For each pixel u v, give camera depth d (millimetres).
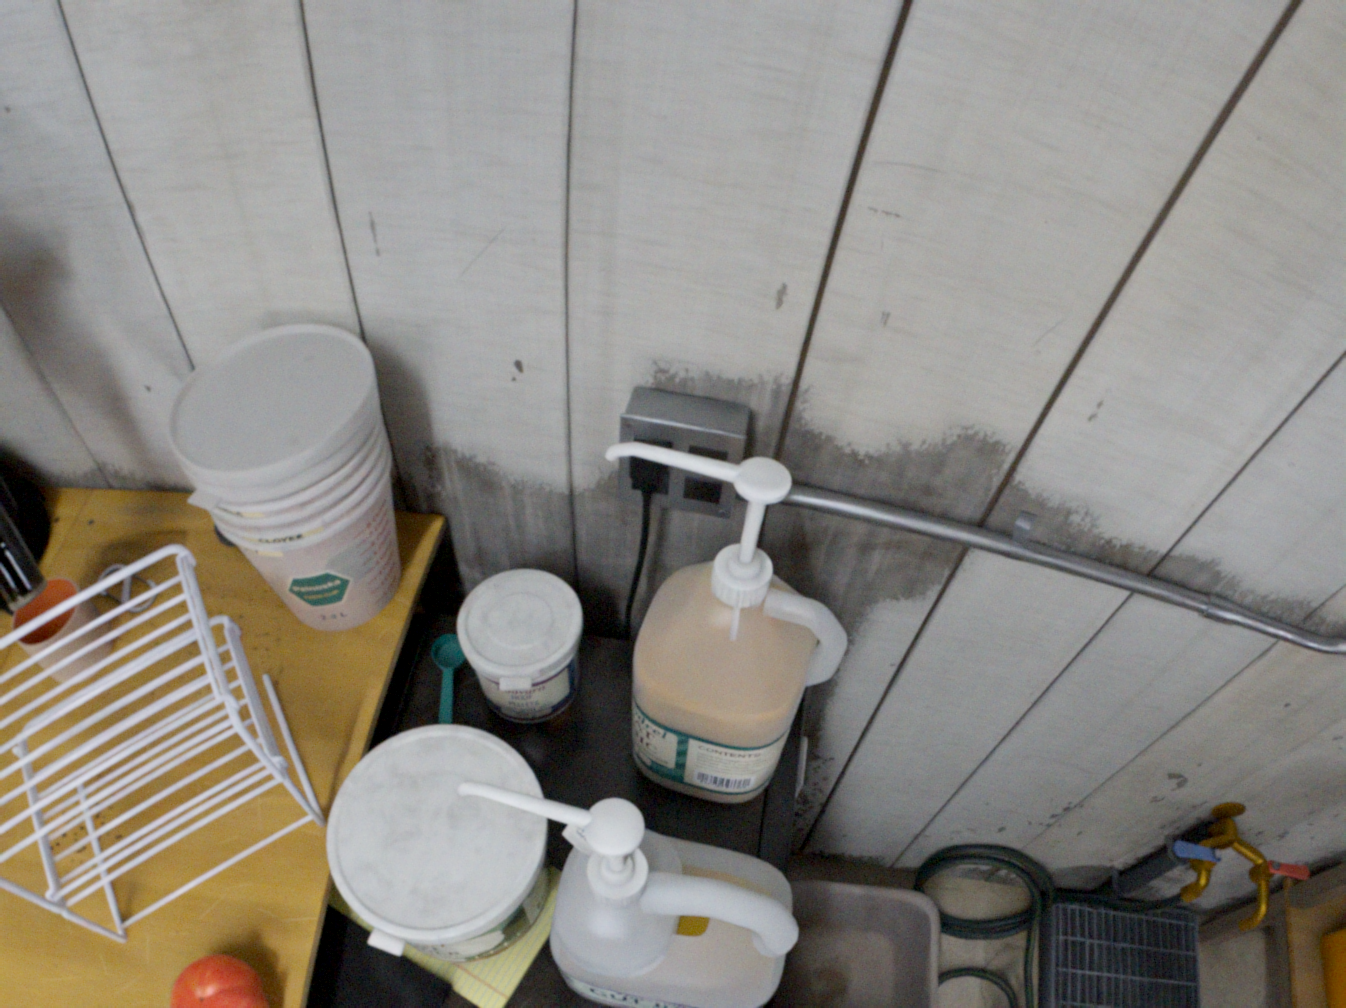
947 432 685
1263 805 1360
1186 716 1118
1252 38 337
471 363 602
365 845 614
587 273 529
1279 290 507
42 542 622
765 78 391
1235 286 511
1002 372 617
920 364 615
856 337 592
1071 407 646
